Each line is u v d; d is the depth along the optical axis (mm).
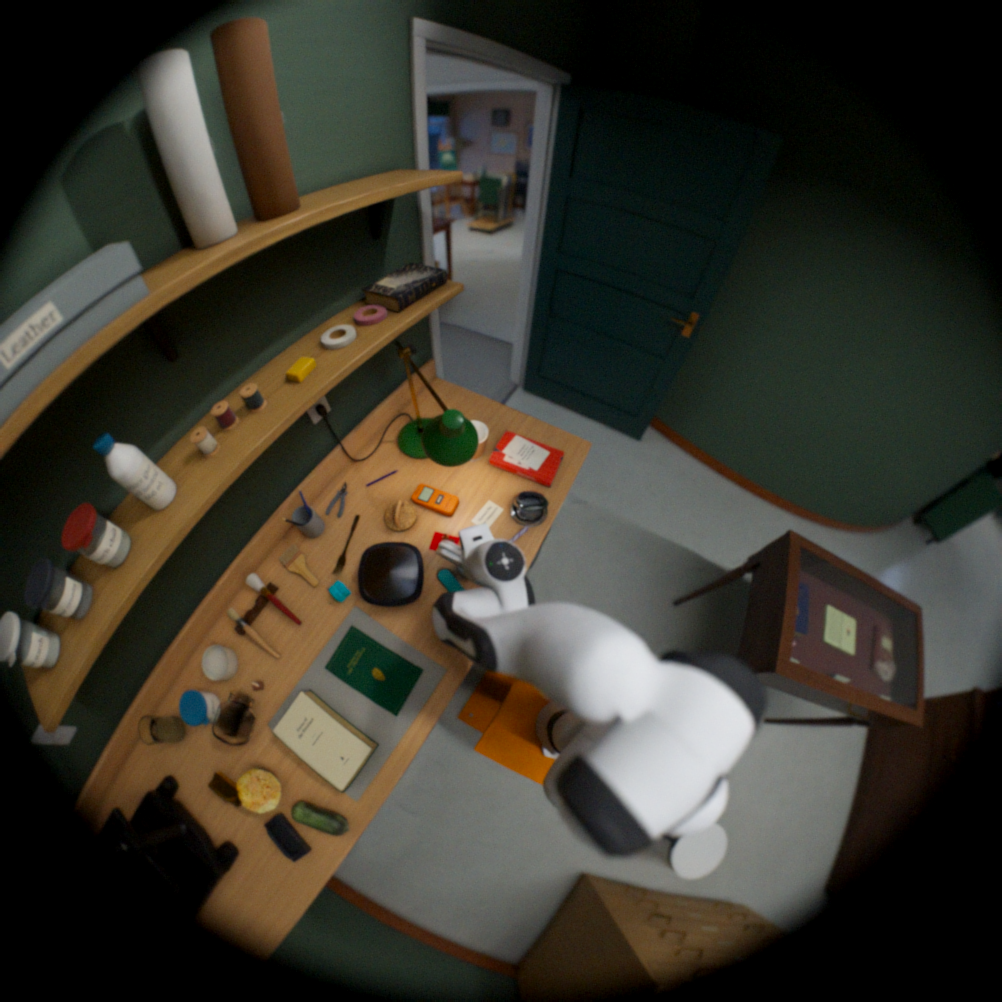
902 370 1002
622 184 1207
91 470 354
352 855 885
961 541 1918
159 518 421
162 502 422
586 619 303
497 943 651
